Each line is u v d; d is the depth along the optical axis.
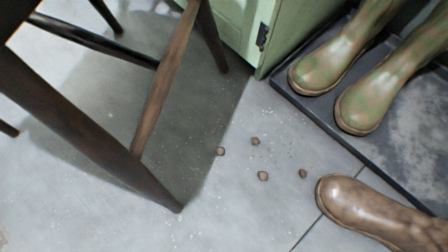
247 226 0.489
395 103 0.578
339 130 0.554
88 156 0.203
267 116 0.570
